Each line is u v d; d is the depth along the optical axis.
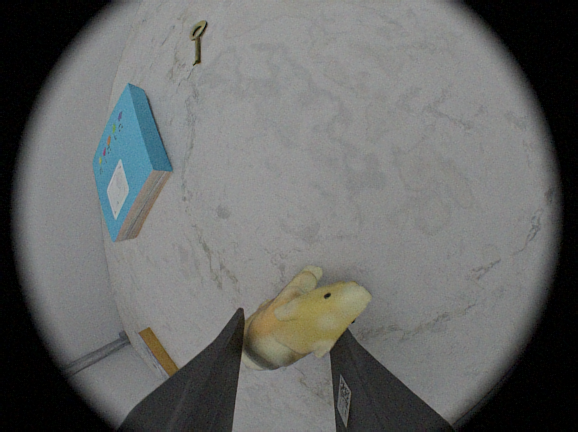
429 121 0.089
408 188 0.101
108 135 0.206
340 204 0.121
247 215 0.153
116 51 0.284
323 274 0.131
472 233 0.085
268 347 0.073
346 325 0.060
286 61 0.123
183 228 0.194
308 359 0.145
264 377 0.174
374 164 0.109
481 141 0.076
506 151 0.068
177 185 0.191
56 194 0.266
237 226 0.159
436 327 0.097
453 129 0.083
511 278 0.071
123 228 0.212
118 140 0.193
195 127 0.171
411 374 0.105
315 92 0.118
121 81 0.285
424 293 0.101
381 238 0.112
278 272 0.147
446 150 0.087
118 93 0.291
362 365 0.052
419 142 0.095
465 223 0.087
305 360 0.146
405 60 0.088
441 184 0.092
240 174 0.152
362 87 0.104
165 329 0.270
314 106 0.120
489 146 0.074
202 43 0.161
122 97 0.187
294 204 0.135
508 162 0.069
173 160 0.192
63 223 0.292
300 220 0.134
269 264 0.149
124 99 0.185
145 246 0.250
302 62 0.118
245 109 0.144
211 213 0.171
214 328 0.196
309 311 0.067
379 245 0.113
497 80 0.062
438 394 0.094
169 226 0.207
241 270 0.163
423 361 0.101
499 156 0.071
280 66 0.126
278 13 0.119
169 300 0.237
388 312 0.113
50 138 0.225
